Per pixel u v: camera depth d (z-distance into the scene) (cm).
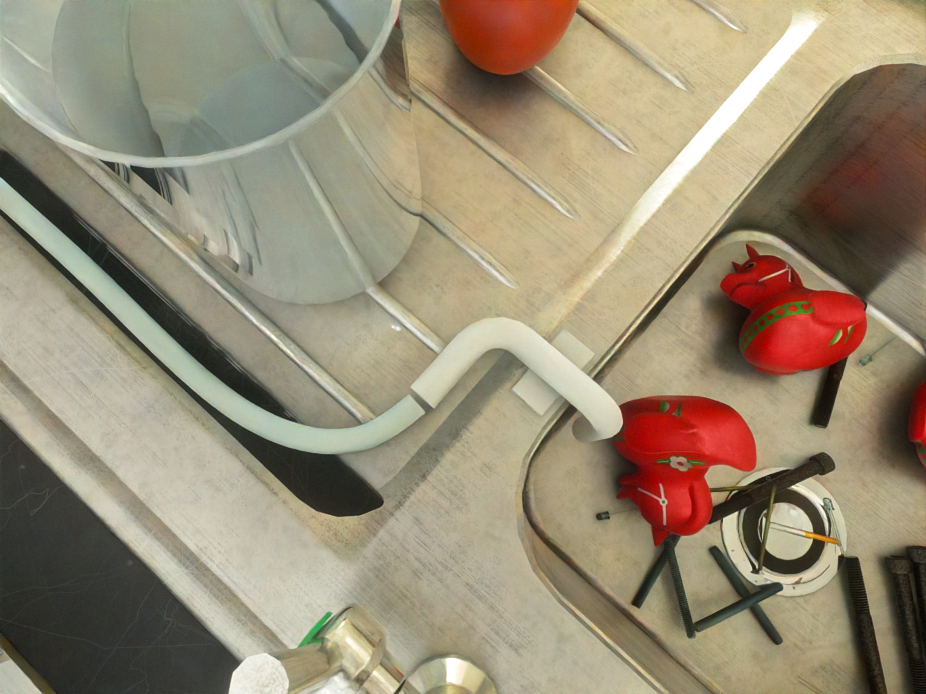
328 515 25.0
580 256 27.7
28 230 26.6
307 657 16.3
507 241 27.9
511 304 27.2
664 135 29.0
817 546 41.0
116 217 28.1
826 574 40.5
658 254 27.1
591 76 29.6
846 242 41.6
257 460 25.4
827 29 29.4
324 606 24.0
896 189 36.0
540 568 25.1
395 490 25.3
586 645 23.8
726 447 34.5
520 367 26.0
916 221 36.7
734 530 41.1
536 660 23.6
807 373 43.4
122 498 24.8
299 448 24.5
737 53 29.9
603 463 42.1
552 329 26.4
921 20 29.5
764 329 38.4
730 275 41.4
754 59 29.8
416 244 27.8
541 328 26.6
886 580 40.6
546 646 23.7
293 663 15.3
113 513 24.6
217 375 26.2
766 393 43.1
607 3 30.4
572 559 40.7
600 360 26.2
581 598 28.9
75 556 24.6
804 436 42.5
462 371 24.6
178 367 25.2
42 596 24.3
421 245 27.8
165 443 25.3
